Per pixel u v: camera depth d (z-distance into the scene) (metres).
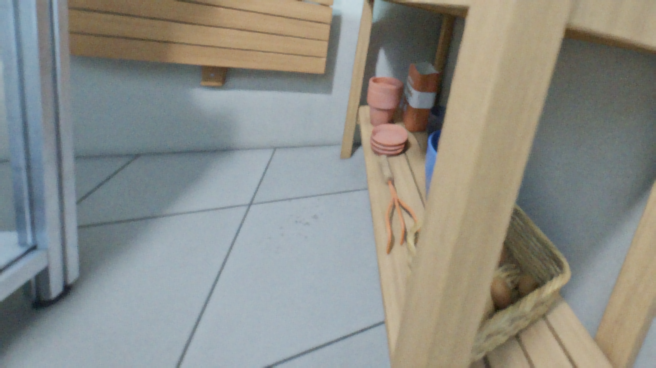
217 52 0.770
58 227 0.426
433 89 0.875
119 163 0.760
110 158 0.771
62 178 0.421
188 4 0.716
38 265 0.408
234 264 0.561
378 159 0.693
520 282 0.408
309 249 0.628
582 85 0.493
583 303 0.438
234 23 0.771
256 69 0.895
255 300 0.507
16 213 0.396
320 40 0.896
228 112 0.889
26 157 0.387
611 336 0.356
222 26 0.760
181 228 0.613
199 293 0.499
